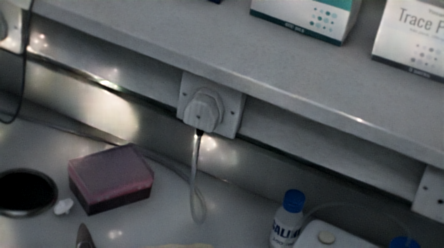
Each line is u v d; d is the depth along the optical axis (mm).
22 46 1223
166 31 1118
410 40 1104
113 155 1482
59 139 1581
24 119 1607
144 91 1207
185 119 1126
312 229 1351
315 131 1127
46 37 1226
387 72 1123
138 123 1571
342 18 1127
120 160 1499
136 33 1105
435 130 1042
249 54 1107
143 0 1168
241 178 1542
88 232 1343
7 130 1578
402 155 1093
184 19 1147
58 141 1576
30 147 1553
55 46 1229
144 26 1120
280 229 1412
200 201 1512
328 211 1503
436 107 1079
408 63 1123
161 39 1103
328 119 1052
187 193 1523
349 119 1040
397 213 1446
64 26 1202
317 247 1321
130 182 1522
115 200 1452
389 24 1102
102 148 1580
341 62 1125
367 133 1040
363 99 1068
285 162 1486
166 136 1560
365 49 1158
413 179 1106
